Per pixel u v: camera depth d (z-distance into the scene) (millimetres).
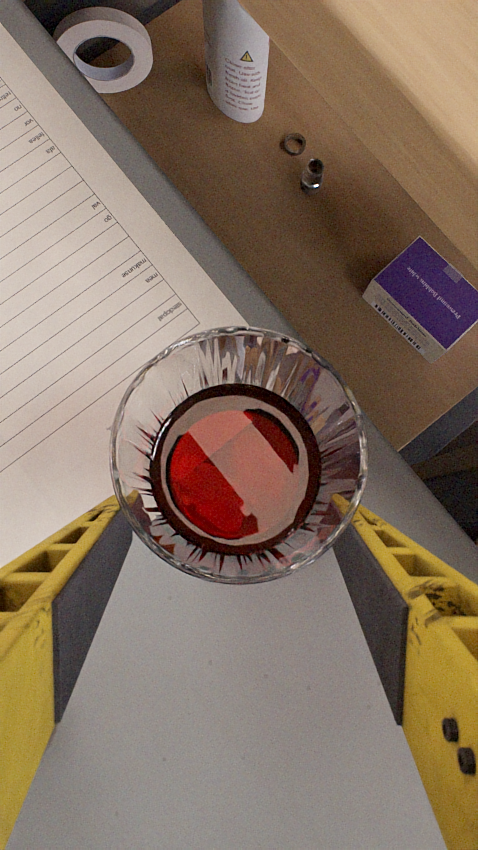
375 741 232
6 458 246
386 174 886
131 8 1173
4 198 265
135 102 896
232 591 240
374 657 113
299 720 232
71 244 263
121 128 273
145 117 892
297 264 859
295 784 229
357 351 839
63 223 264
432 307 789
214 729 231
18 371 253
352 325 846
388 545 131
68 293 259
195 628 237
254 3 172
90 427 249
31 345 255
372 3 148
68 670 101
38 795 226
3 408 250
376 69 148
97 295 259
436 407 828
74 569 108
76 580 105
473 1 148
